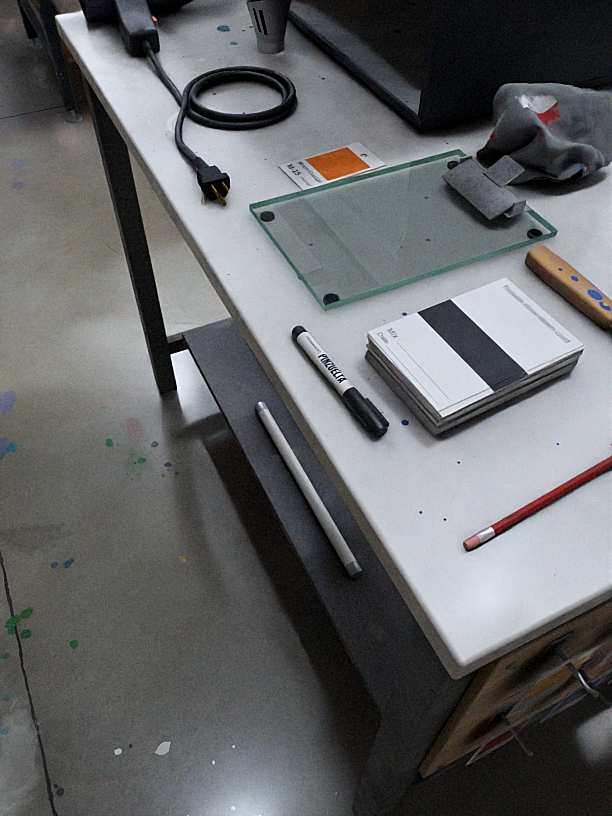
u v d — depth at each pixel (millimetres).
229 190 755
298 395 559
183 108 848
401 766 729
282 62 968
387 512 487
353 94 905
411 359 546
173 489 1565
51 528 1498
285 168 782
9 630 1348
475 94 823
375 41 965
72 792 1164
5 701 1261
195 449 1639
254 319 619
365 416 528
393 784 807
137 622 1360
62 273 2070
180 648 1326
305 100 893
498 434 533
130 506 1535
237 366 1543
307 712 1250
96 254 2131
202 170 740
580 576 455
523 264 671
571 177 763
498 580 453
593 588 450
